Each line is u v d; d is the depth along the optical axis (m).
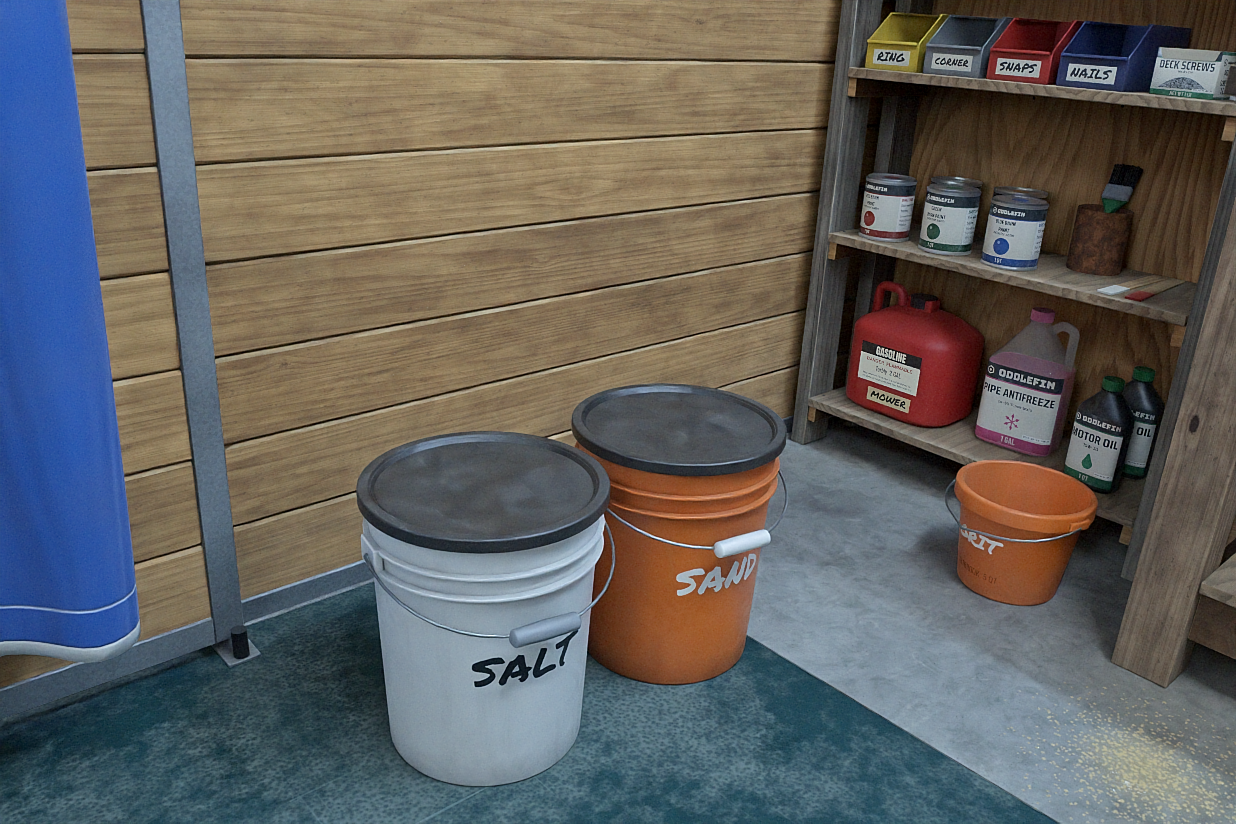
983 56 1.839
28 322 0.987
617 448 1.355
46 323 0.994
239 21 1.298
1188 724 1.441
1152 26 1.665
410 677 1.225
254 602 1.575
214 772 1.267
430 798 1.245
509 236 1.695
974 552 1.733
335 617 1.603
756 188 2.072
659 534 1.375
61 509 1.051
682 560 1.389
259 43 1.323
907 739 1.388
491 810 1.231
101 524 1.078
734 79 1.934
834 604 1.707
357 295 1.539
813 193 2.209
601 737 1.366
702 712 1.425
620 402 1.538
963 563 1.773
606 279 1.873
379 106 1.466
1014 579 1.700
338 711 1.390
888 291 2.386
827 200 2.145
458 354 1.699
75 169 0.991
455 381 1.712
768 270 2.181
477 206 1.633
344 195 1.472
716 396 1.576
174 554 1.397
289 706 1.395
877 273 2.331
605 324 1.906
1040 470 1.814
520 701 1.224
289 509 1.576
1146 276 1.912
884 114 2.208
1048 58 1.745
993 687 1.507
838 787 1.295
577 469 1.306
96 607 1.093
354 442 1.617
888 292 2.387
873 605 1.709
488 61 1.566
